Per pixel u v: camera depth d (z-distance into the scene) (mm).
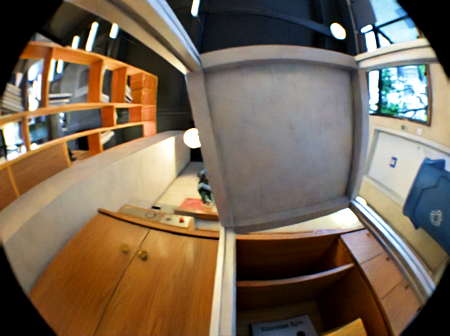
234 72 271
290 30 1801
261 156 347
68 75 1677
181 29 118
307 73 257
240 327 399
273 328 355
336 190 380
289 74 264
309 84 268
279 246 542
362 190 1695
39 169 330
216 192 347
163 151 1499
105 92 2088
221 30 1913
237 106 303
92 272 244
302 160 346
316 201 397
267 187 380
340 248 479
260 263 598
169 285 311
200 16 1542
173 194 1574
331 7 1073
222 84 283
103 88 2042
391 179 1163
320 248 563
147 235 483
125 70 1024
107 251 349
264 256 572
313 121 305
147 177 1197
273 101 294
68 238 329
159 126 2751
